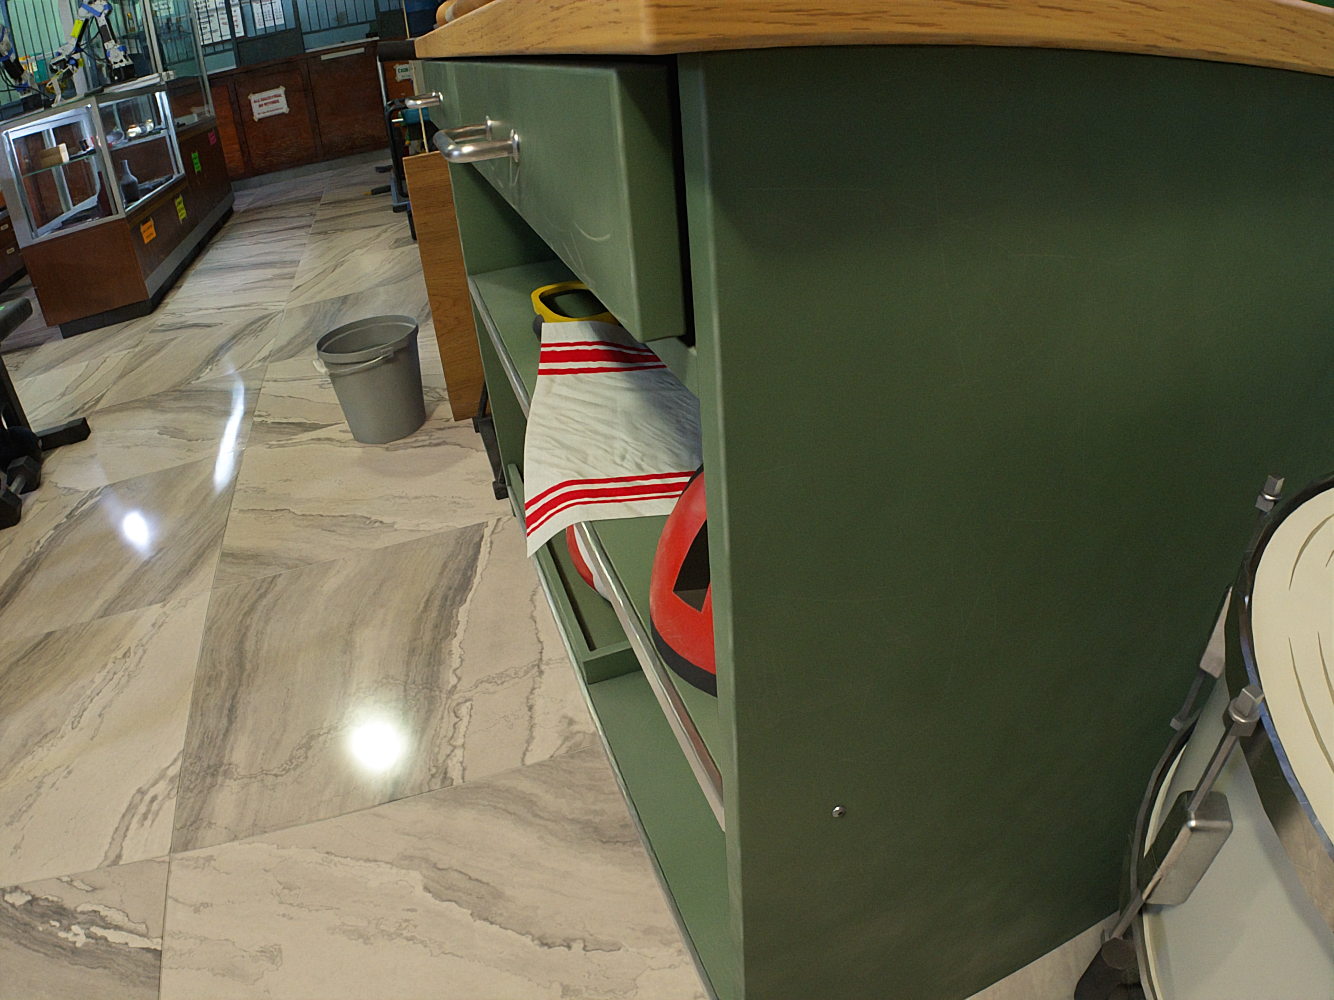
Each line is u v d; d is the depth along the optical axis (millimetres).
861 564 321
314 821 931
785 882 428
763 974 485
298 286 3066
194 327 2763
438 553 1423
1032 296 287
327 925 803
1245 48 242
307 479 1687
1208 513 412
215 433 1933
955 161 248
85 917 780
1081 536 370
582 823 927
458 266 1699
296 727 1070
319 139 5949
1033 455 329
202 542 1496
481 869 873
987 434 312
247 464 1770
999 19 207
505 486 1553
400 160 3348
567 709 1090
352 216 4220
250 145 5764
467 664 1175
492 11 372
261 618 1284
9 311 1726
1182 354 337
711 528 302
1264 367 369
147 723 1072
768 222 236
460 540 1454
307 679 1155
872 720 377
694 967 703
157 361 2480
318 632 1249
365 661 1187
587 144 269
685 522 475
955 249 265
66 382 2423
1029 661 407
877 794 414
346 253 3458
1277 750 196
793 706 349
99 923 776
